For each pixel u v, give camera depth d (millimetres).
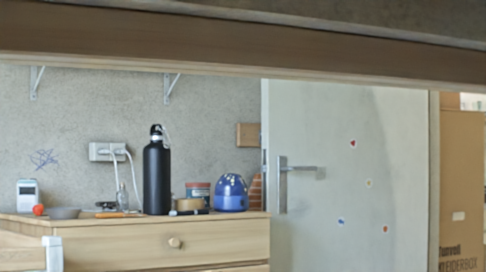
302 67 477
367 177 3343
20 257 2184
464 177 3822
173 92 3227
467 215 3834
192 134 3271
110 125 3083
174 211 2733
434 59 538
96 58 410
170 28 431
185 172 3253
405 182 3451
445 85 554
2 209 2857
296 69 475
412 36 509
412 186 3472
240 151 3391
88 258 2537
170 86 3220
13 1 385
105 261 2567
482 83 565
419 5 503
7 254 2165
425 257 3512
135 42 420
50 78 2958
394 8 491
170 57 431
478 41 534
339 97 3272
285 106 3139
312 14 457
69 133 2996
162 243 2675
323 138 3229
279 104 3125
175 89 3232
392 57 516
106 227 2571
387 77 514
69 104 2996
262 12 439
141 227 2636
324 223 3229
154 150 2745
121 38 416
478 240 3880
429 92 3591
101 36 410
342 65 494
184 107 3253
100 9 410
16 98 2889
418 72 529
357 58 500
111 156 3039
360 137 3326
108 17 412
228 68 457
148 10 425
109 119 3081
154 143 2764
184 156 3251
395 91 3427
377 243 3370
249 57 457
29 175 2913
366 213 3339
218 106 3337
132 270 2640
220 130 3341
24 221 2633
